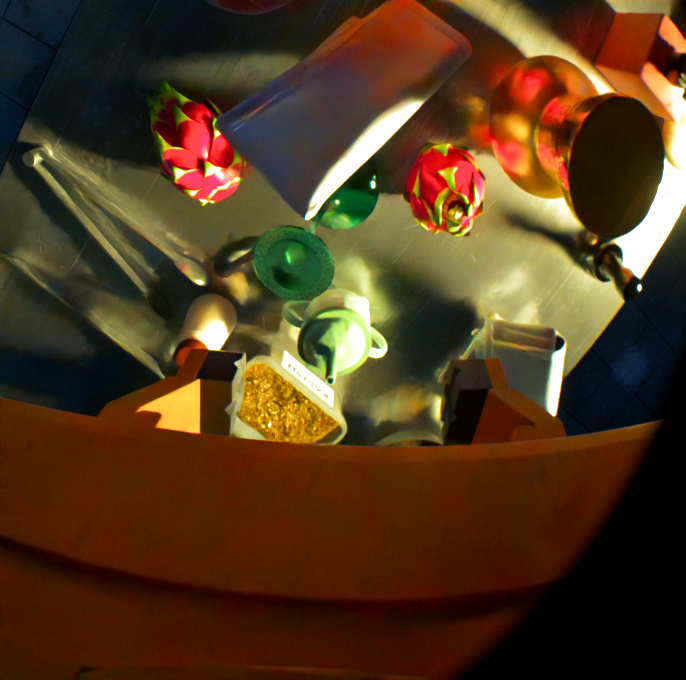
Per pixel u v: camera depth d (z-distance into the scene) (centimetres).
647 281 96.0
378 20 47.6
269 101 51.0
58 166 70.9
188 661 5.2
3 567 7.3
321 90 47.9
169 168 58.8
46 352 82.0
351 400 64.0
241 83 61.3
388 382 61.3
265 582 6.2
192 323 63.5
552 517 5.1
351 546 6.4
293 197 45.5
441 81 43.1
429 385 58.9
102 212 72.5
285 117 48.8
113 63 67.0
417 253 56.8
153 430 10.3
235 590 6.2
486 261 53.0
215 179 56.6
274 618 5.7
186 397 13.1
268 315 66.4
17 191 77.1
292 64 58.4
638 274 42.5
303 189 45.1
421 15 45.5
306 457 8.7
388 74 45.4
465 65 49.8
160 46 64.1
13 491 8.9
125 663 5.1
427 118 53.1
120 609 6.3
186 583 6.5
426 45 44.2
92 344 78.1
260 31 58.9
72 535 7.7
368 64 46.8
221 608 6.1
